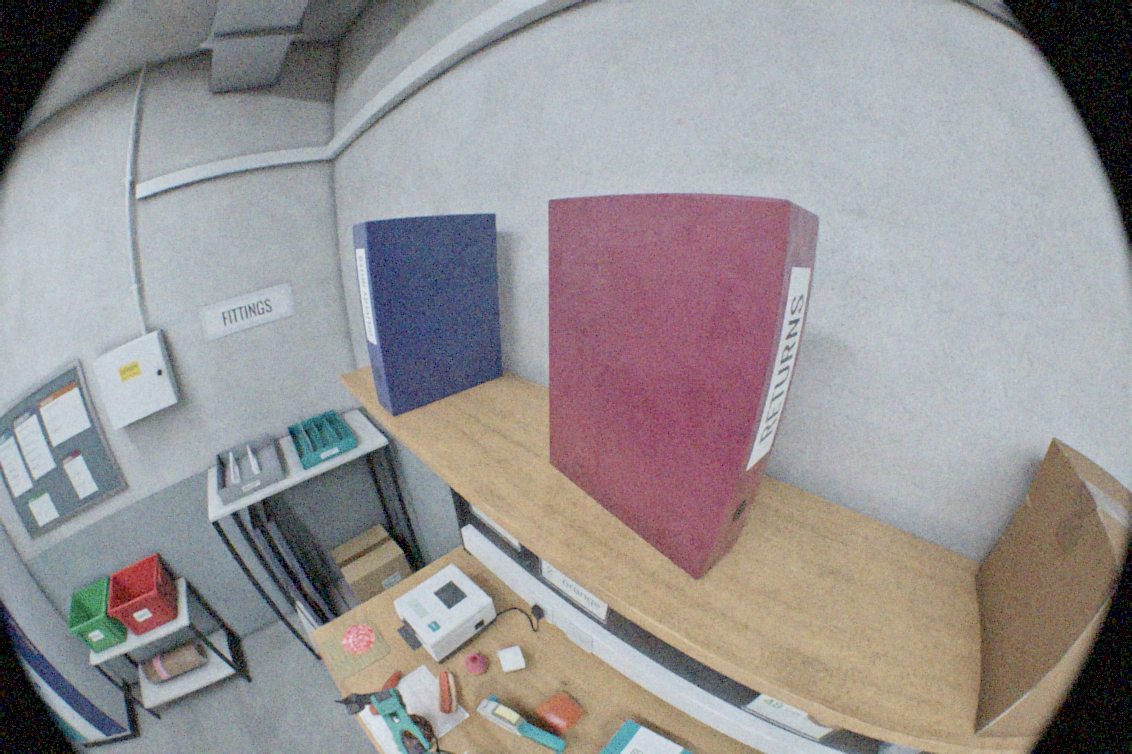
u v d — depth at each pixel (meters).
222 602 1.278
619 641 0.778
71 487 0.544
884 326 0.296
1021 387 0.167
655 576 0.308
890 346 0.296
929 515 0.287
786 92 0.270
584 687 0.784
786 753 0.445
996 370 0.194
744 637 0.238
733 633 0.243
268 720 0.980
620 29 0.357
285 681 1.232
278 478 1.177
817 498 0.382
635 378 0.306
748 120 0.318
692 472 0.277
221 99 0.729
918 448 0.292
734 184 0.366
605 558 0.331
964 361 0.227
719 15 0.264
